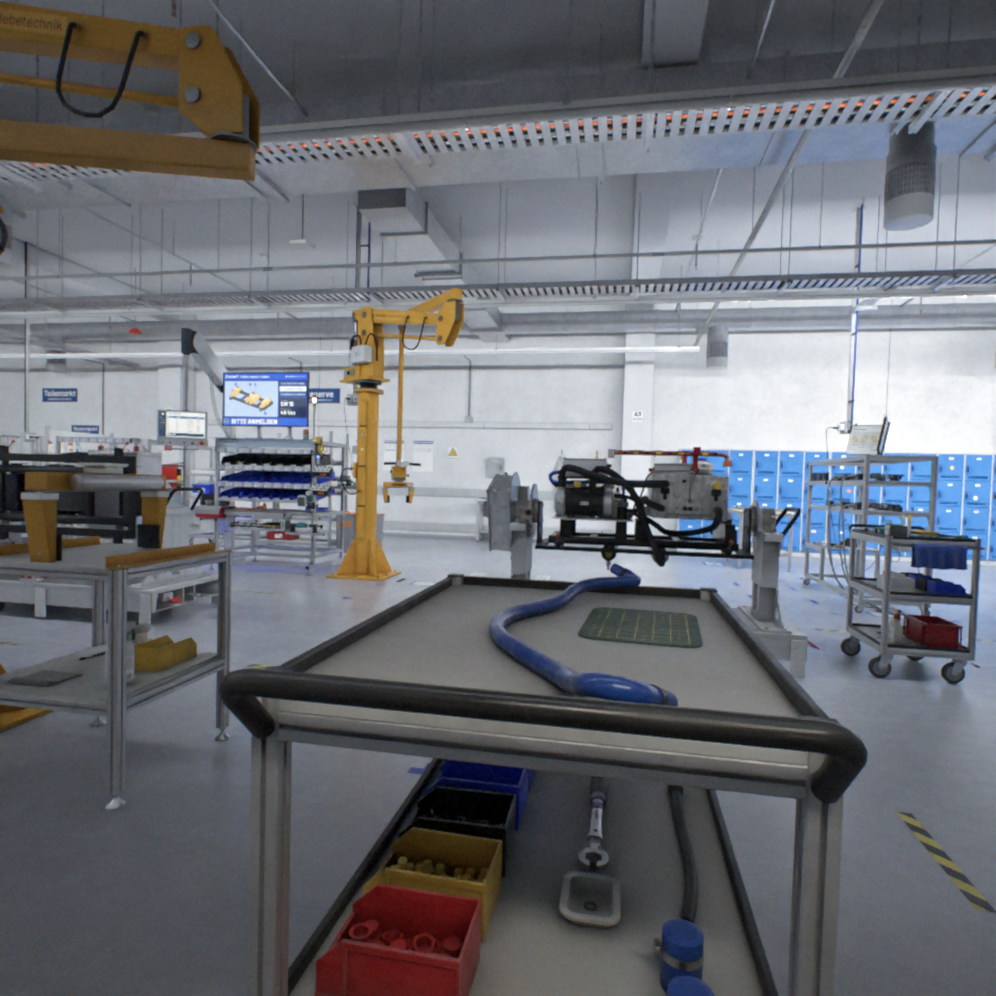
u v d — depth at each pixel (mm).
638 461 11174
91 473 2306
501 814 1034
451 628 954
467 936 708
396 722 608
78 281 10424
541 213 7950
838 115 3703
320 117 5127
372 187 5850
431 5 4521
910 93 3397
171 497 4782
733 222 8056
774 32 4691
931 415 10691
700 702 656
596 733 572
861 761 470
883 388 10816
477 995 719
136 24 2447
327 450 12744
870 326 10063
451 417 12249
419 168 5468
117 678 2094
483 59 5083
